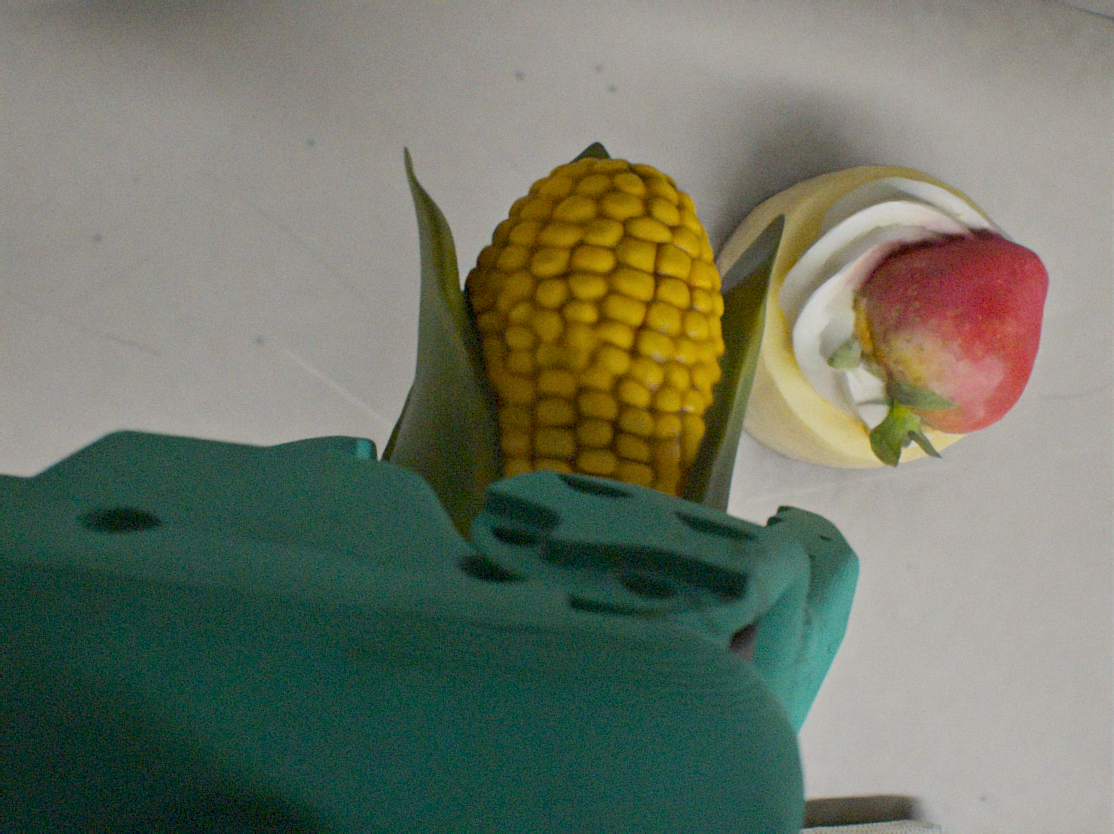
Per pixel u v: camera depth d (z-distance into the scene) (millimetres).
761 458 249
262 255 224
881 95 253
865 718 257
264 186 223
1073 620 269
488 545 57
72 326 216
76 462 56
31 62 212
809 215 210
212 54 220
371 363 229
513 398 115
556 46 236
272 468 60
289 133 224
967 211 204
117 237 217
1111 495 271
